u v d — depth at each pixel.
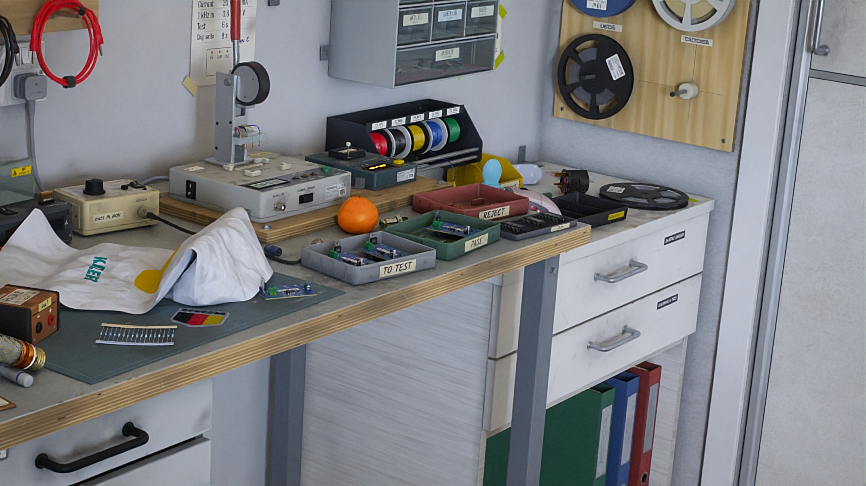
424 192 2.402
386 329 2.731
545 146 3.388
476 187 2.481
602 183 3.208
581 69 3.236
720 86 3.094
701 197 3.146
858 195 3.000
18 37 2.204
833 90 2.992
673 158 3.203
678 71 3.144
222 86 2.311
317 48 2.730
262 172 2.304
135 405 1.710
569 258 2.713
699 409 3.276
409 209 2.399
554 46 3.327
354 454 2.833
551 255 2.303
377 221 2.250
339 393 2.828
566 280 2.732
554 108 3.340
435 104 3.012
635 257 2.925
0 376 1.632
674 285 3.084
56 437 1.625
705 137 3.135
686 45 3.122
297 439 2.797
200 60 2.502
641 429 3.186
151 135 2.453
